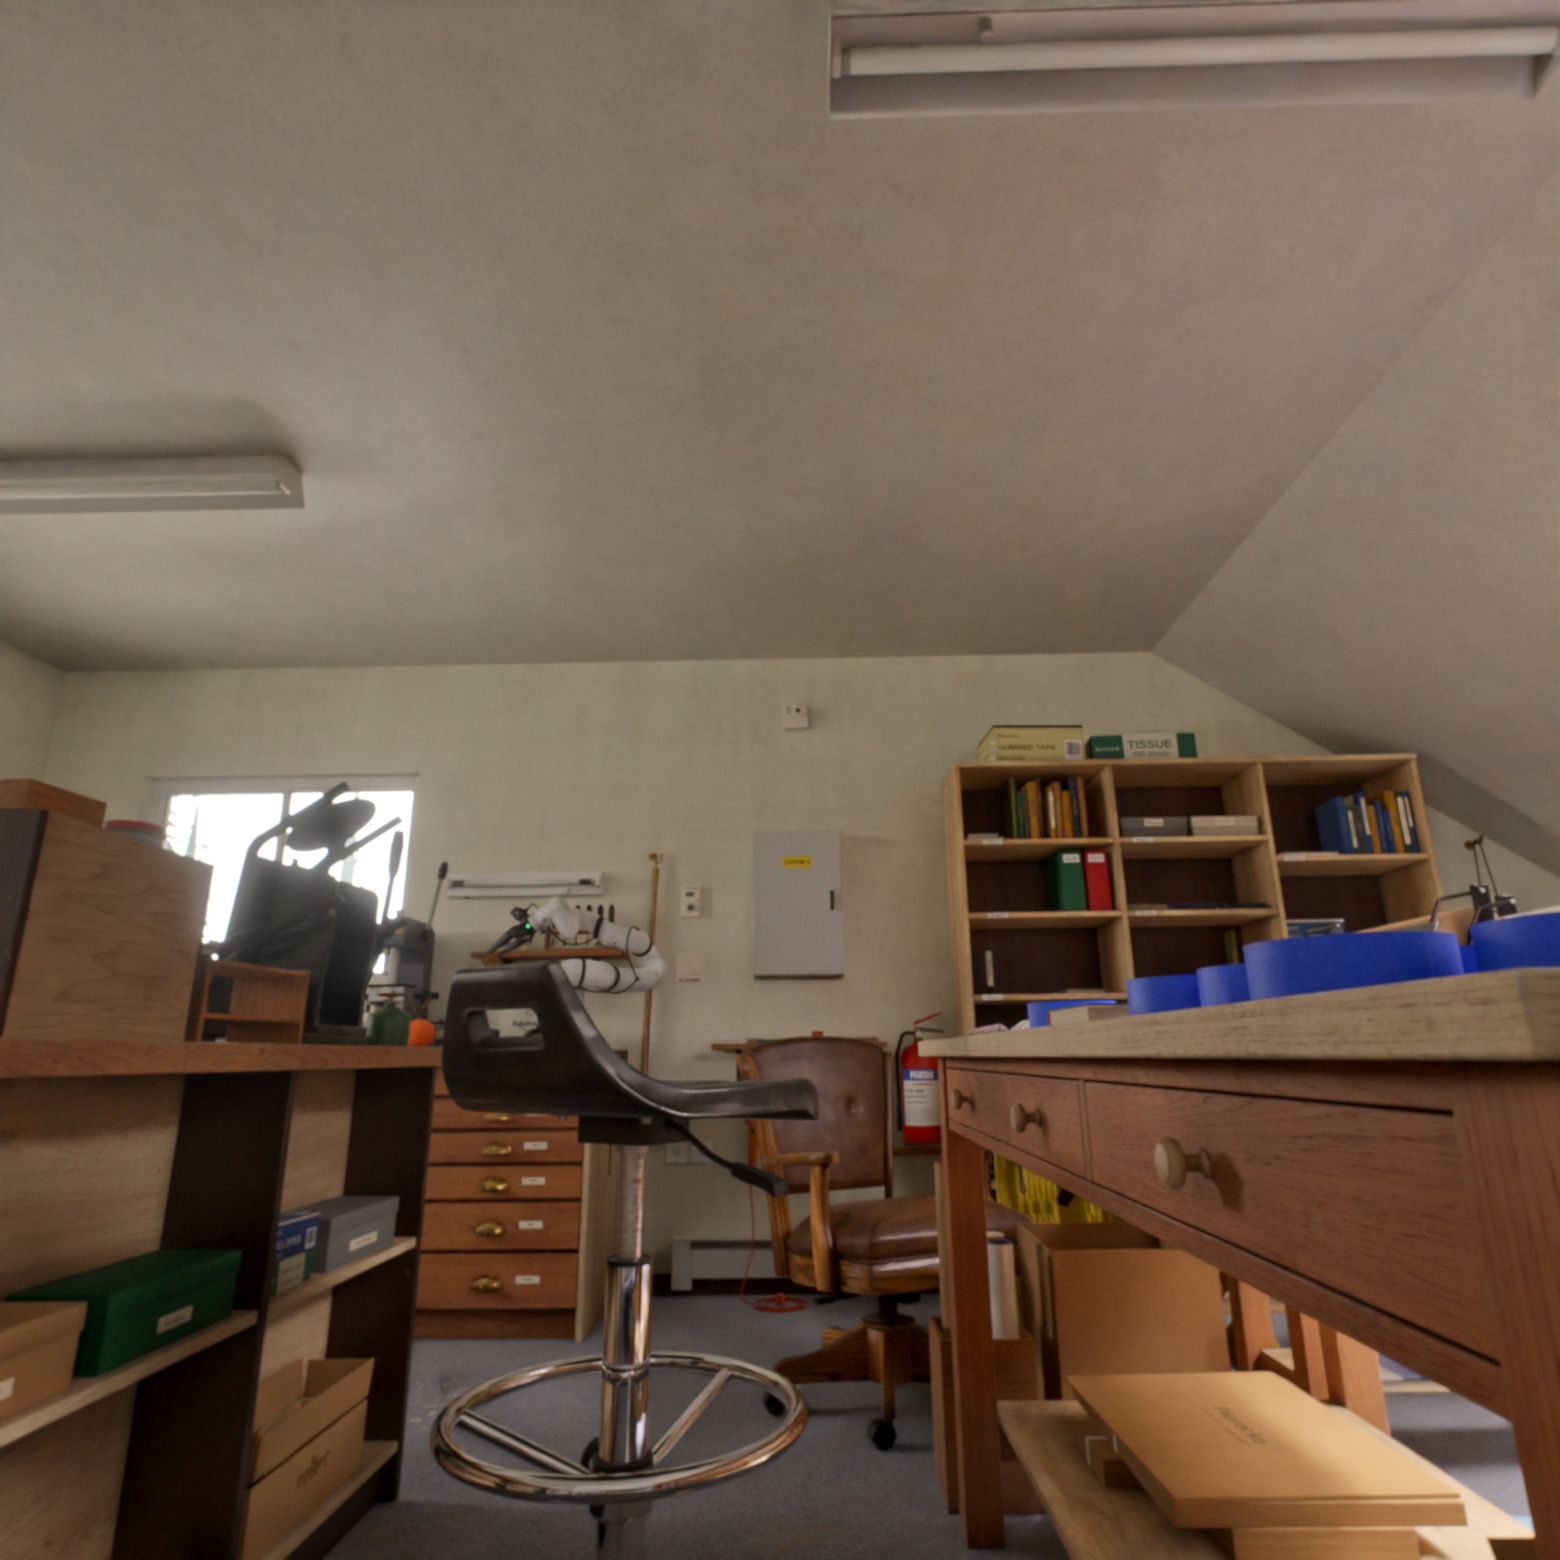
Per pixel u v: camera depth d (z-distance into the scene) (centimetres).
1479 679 321.2
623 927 351.3
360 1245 183.2
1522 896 387.2
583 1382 260.5
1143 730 410.8
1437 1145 42.0
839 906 382.0
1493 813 377.9
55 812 118.5
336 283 217.0
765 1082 132.1
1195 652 401.4
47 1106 127.4
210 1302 137.4
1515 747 339.0
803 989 384.4
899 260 211.9
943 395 255.4
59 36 164.5
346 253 209.0
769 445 275.7
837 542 328.2
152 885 129.8
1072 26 160.1
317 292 219.5
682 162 188.3
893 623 390.2
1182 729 410.5
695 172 190.5
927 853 398.4
